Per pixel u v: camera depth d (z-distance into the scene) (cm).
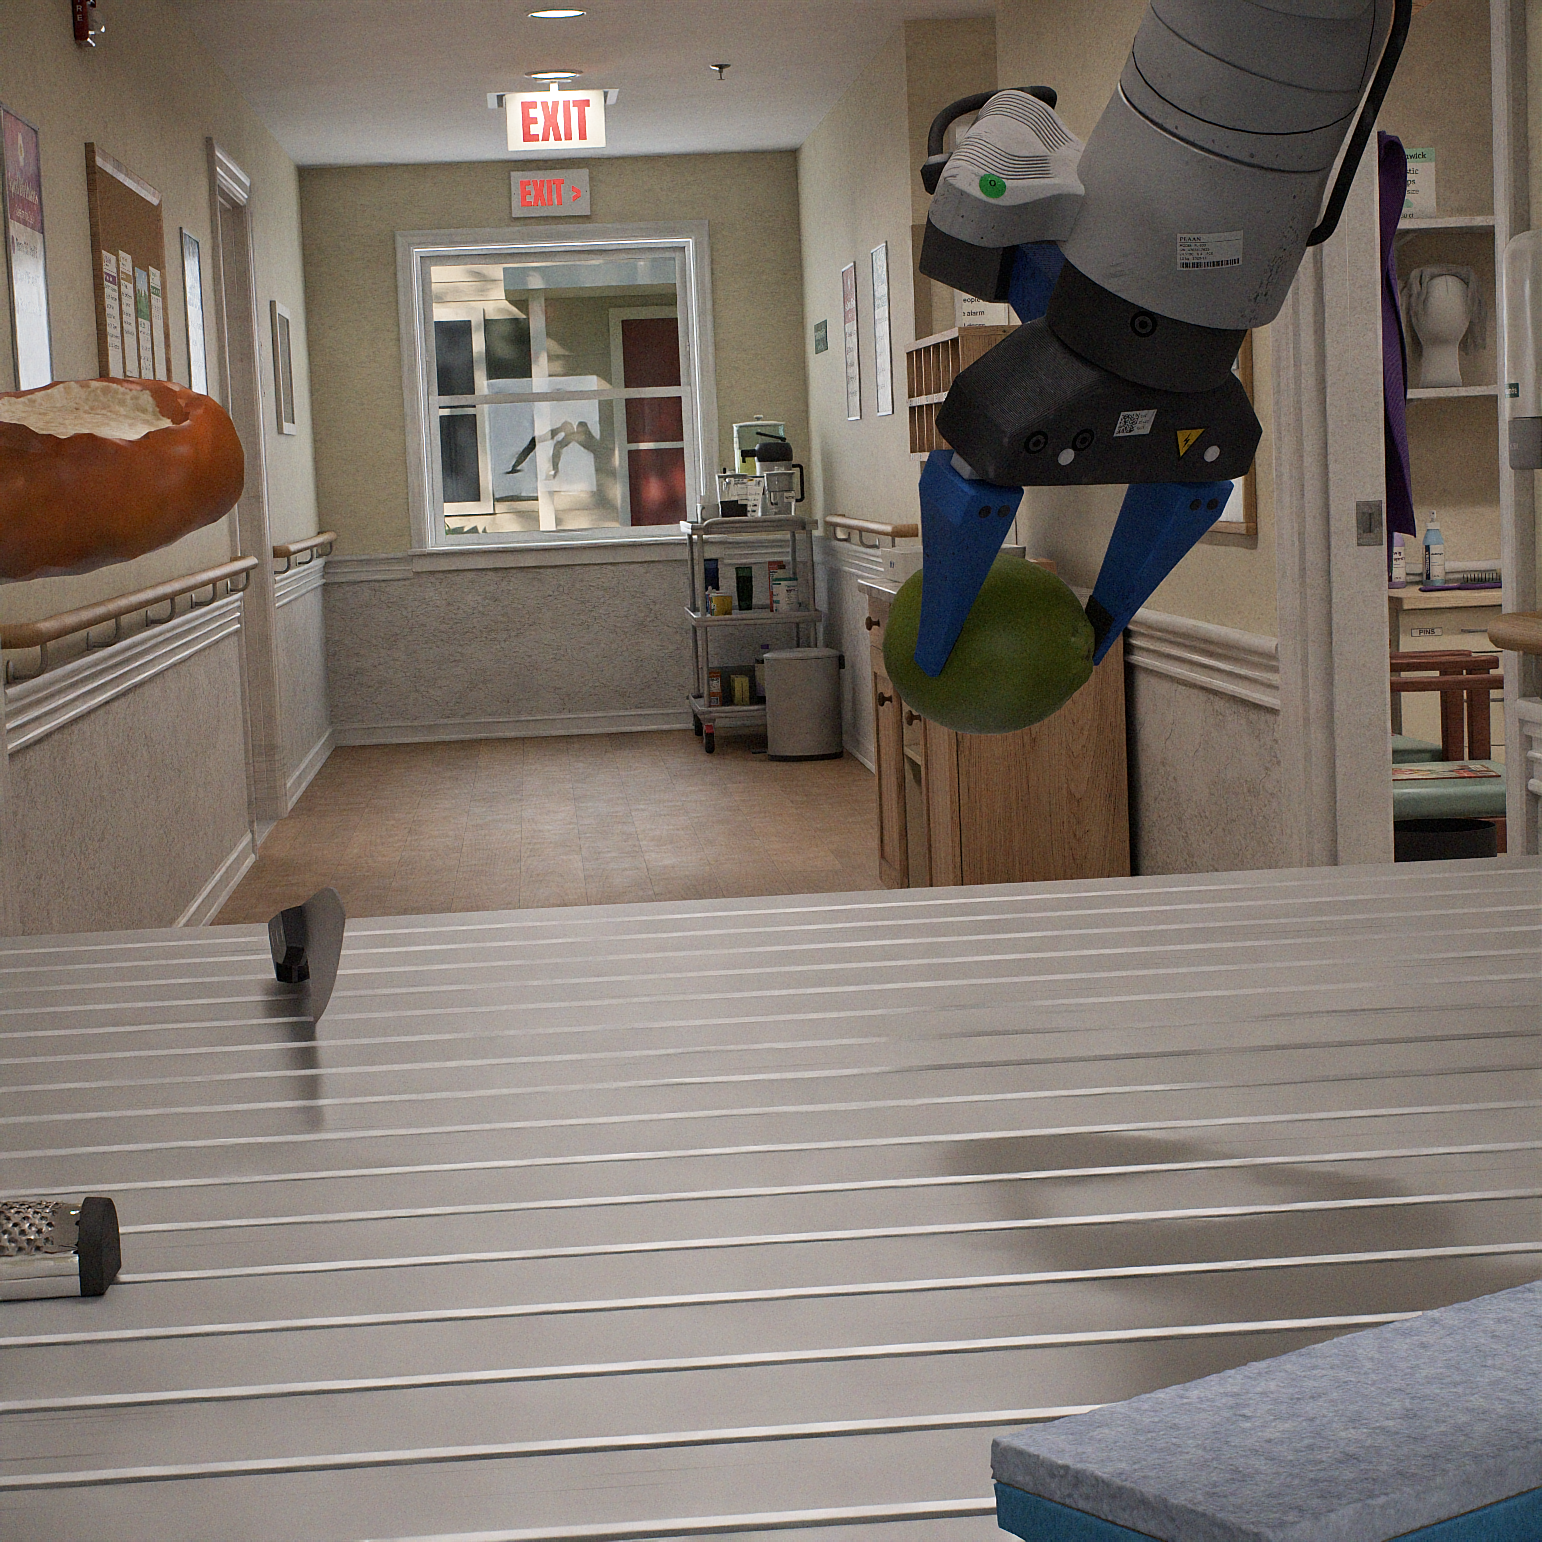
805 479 1339.7
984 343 657.6
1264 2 89.0
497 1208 95.1
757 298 1330.6
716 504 1246.2
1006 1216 90.9
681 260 1339.9
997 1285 84.3
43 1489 69.8
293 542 1179.4
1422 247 766.3
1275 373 488.6
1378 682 486.3
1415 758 666.7
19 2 583.0
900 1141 102.0
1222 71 90.5
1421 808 594.2
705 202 1324.9
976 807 624.2
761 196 1326.5
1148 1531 53.0
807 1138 102.5
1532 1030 115.6
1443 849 513.5
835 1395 74.3
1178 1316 79.7
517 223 1319.7
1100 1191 93.5
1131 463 99.2
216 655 875.0
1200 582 561.7
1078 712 623.9
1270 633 509.9
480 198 1317.5
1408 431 770.5
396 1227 92.8
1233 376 99.4
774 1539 64.6
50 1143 106.9
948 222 93.6
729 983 133.6
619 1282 85.4
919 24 941.3
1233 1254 85.6
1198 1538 52.0
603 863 900.5
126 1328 82.9
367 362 1320.4
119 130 721.3
